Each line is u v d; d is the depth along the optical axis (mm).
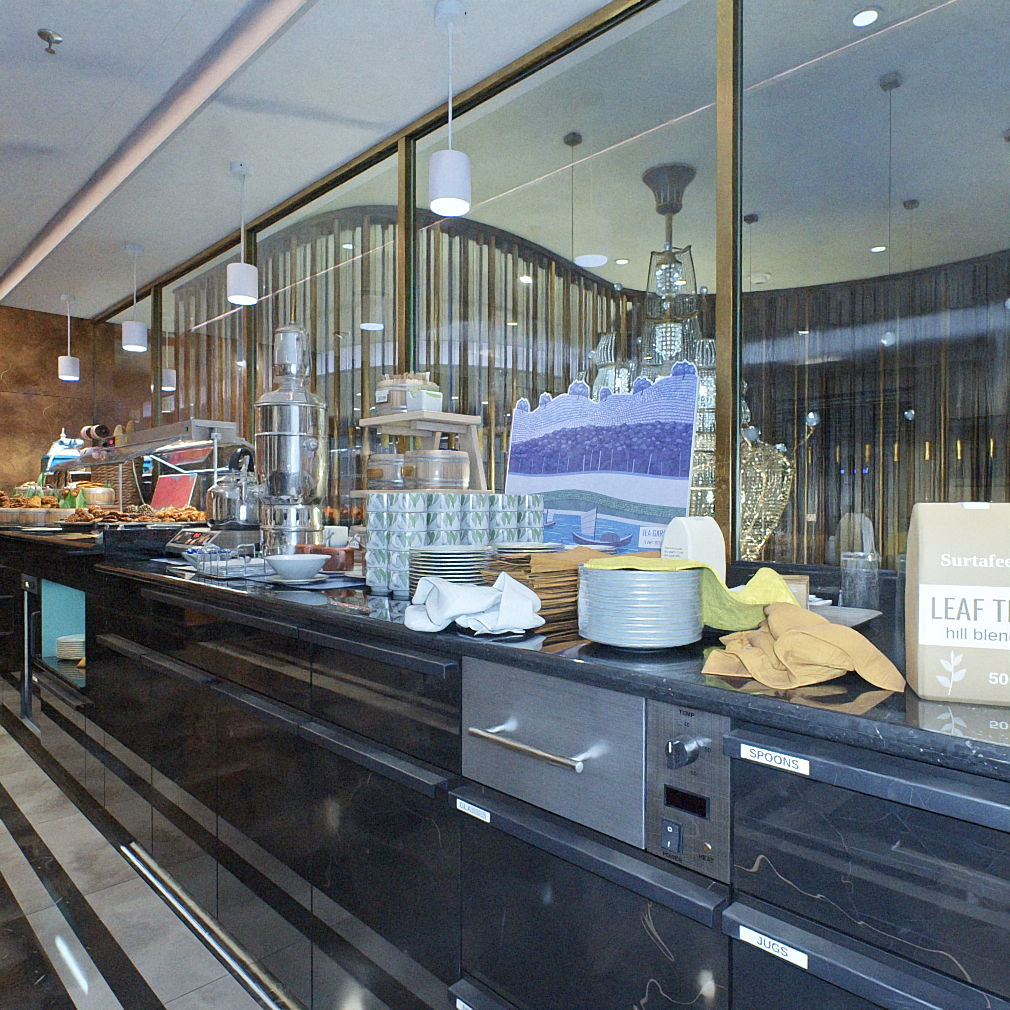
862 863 690
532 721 998
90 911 1891
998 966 612
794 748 718
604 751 910
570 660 922
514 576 1268
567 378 4017
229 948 1737
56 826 2386
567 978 955
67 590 3059
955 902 634
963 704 714
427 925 1166
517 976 1021
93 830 2358
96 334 5193
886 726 654
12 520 3574
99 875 2074
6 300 4685
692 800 819
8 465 4835
